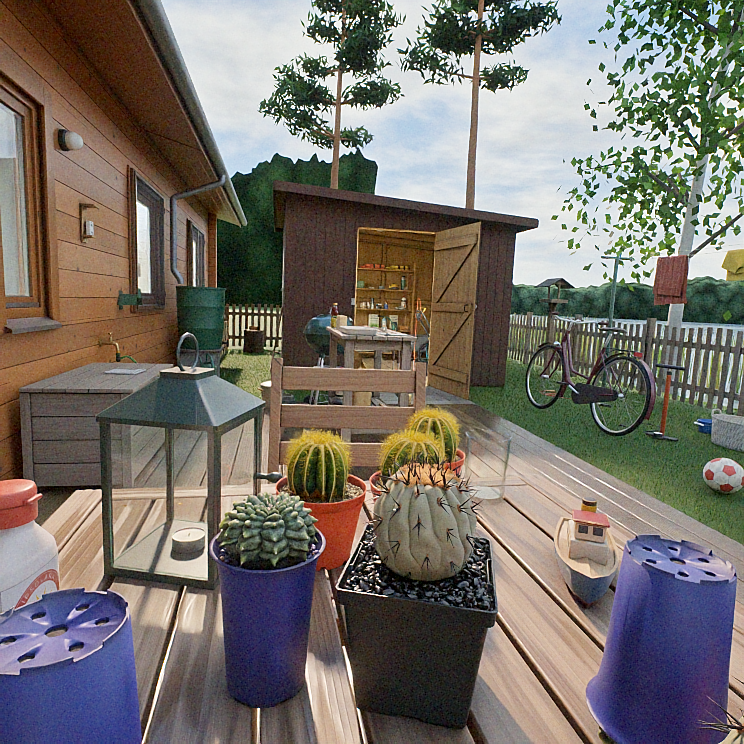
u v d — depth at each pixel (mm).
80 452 2576
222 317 6206
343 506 562
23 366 2662
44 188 2861
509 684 418
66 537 635
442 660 359
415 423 741
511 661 445
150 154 5211
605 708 338
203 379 565
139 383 2729
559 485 3039
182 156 5542
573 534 575
